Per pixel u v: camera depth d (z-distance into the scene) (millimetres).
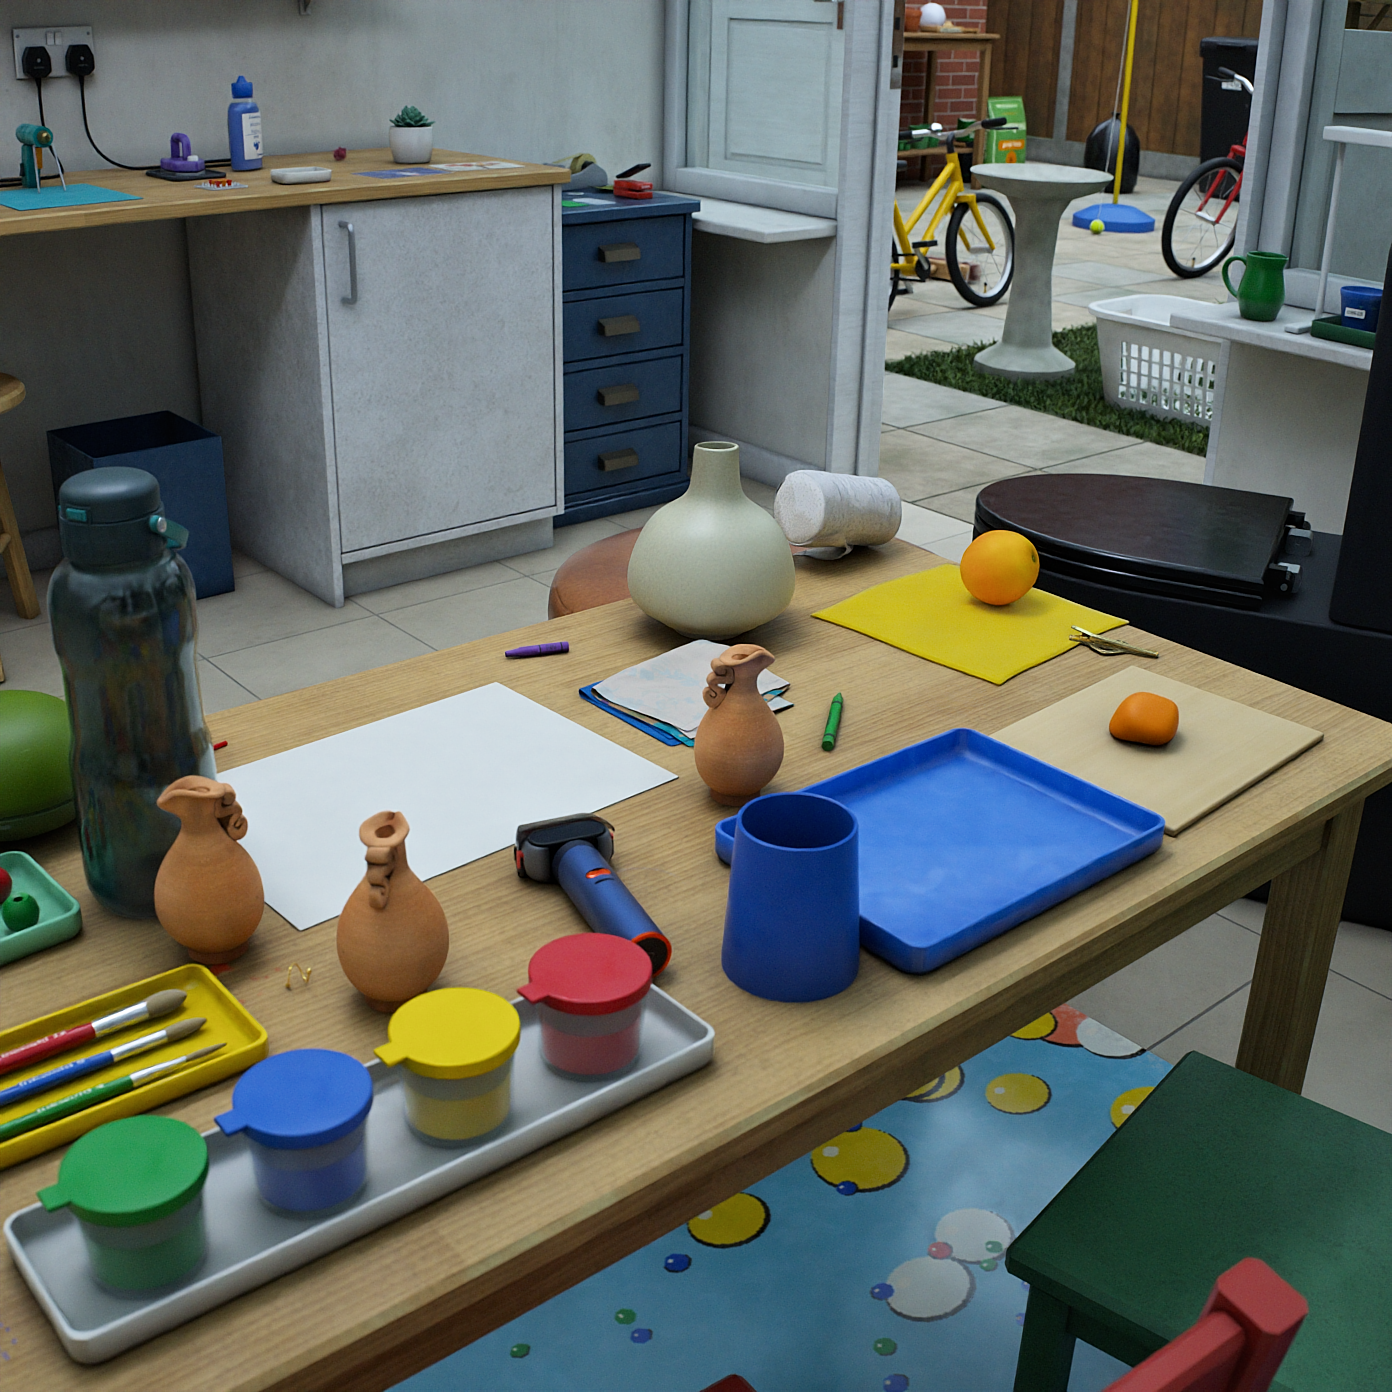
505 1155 745
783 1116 801
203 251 3014
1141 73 9835
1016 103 9075
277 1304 667
